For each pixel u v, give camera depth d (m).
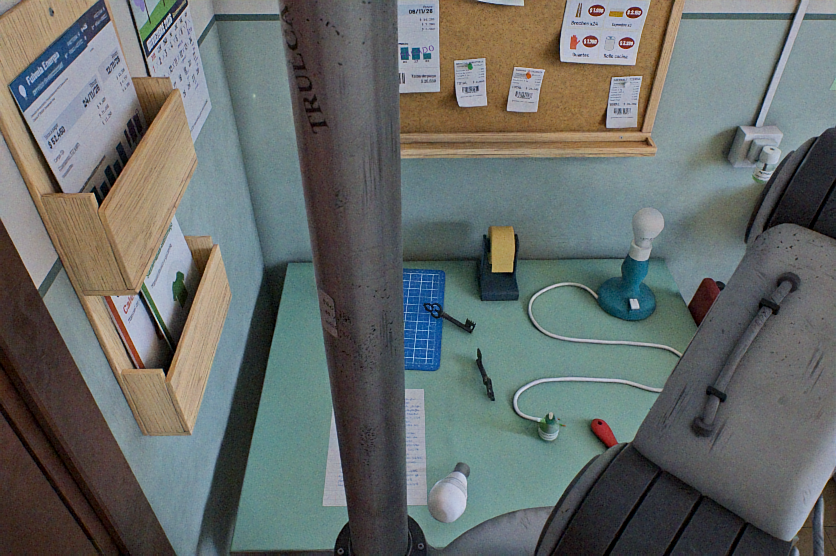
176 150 0.765
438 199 1.397
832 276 0.399
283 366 1.249
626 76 1.213
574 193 1.394
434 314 1.357
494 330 1.325
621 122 1.259
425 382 1.220
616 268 1.476
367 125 0.293
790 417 0.378
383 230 0.337
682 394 0.405
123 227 0.619
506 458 1.094
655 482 0.392
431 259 1.507
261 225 1.432
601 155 1.263
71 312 0.638
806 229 0.416
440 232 1.456
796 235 0.417
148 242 0.679
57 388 0.581
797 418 0.377
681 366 0.418
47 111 0.574
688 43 1.181
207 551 1.054
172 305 0.838
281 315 1.357
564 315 1.359
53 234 0.597
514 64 1.193
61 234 0.597
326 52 0.268
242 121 1.265
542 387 1.212
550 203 1.410
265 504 1.028
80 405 0.622
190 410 0.803
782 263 0.413
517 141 1.292
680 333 1.319
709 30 1.166
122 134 0.712
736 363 0.394
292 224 1.432
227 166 1.205
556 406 1.178
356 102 0.284
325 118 0.289
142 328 0.774
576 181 1.374
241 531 0.994
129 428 0.767
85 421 0.631
